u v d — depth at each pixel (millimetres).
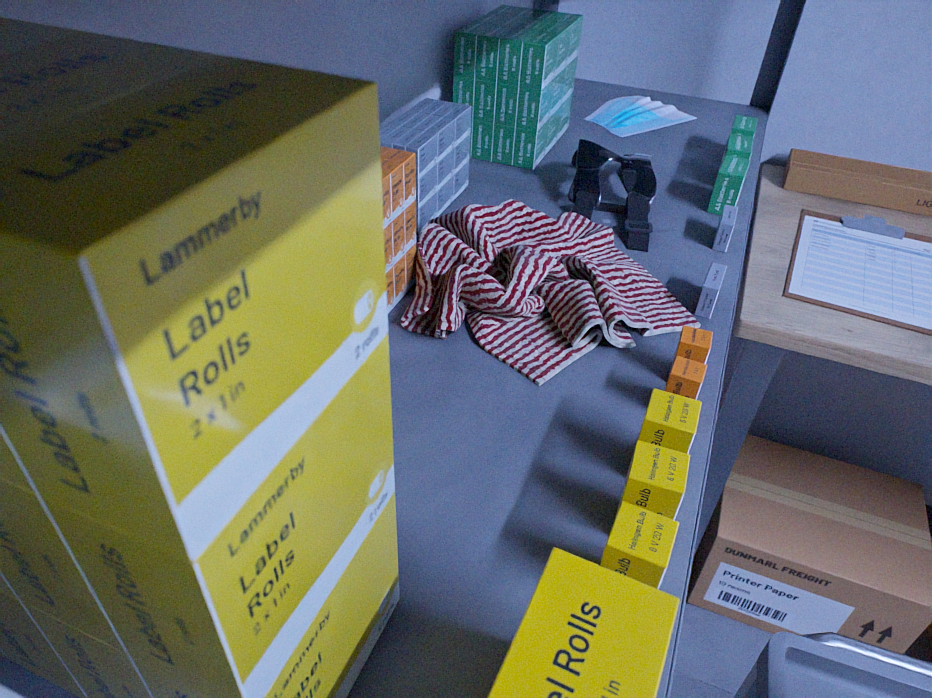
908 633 1351
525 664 293
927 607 1294
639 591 323
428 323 659
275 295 205
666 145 1049
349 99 216
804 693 592
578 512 492
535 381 600
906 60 1188
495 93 915
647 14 1304
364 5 720
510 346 635
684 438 473
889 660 655
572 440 548
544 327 660
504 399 583
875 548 1389
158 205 154
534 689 285
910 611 1316
